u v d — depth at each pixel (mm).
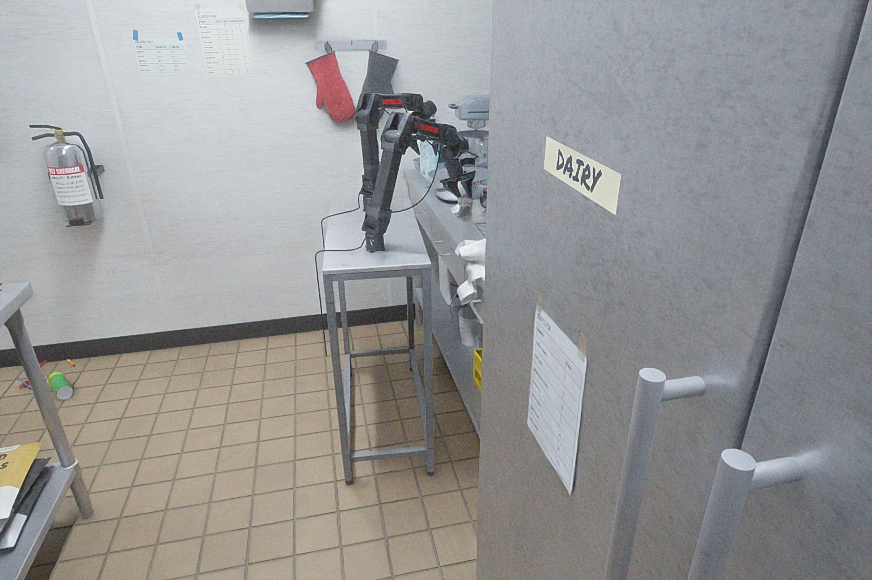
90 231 2713
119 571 1795
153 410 2549
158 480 2154
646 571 622
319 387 2695
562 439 812
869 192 326
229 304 3025
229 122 2646
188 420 2481
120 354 2990
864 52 320
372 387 2690
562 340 778
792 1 363
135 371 2840
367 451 2287
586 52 631
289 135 2730
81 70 2429
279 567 1802
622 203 591
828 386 367
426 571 1784
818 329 370
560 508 855
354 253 1860
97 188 2545
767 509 432
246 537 1909
